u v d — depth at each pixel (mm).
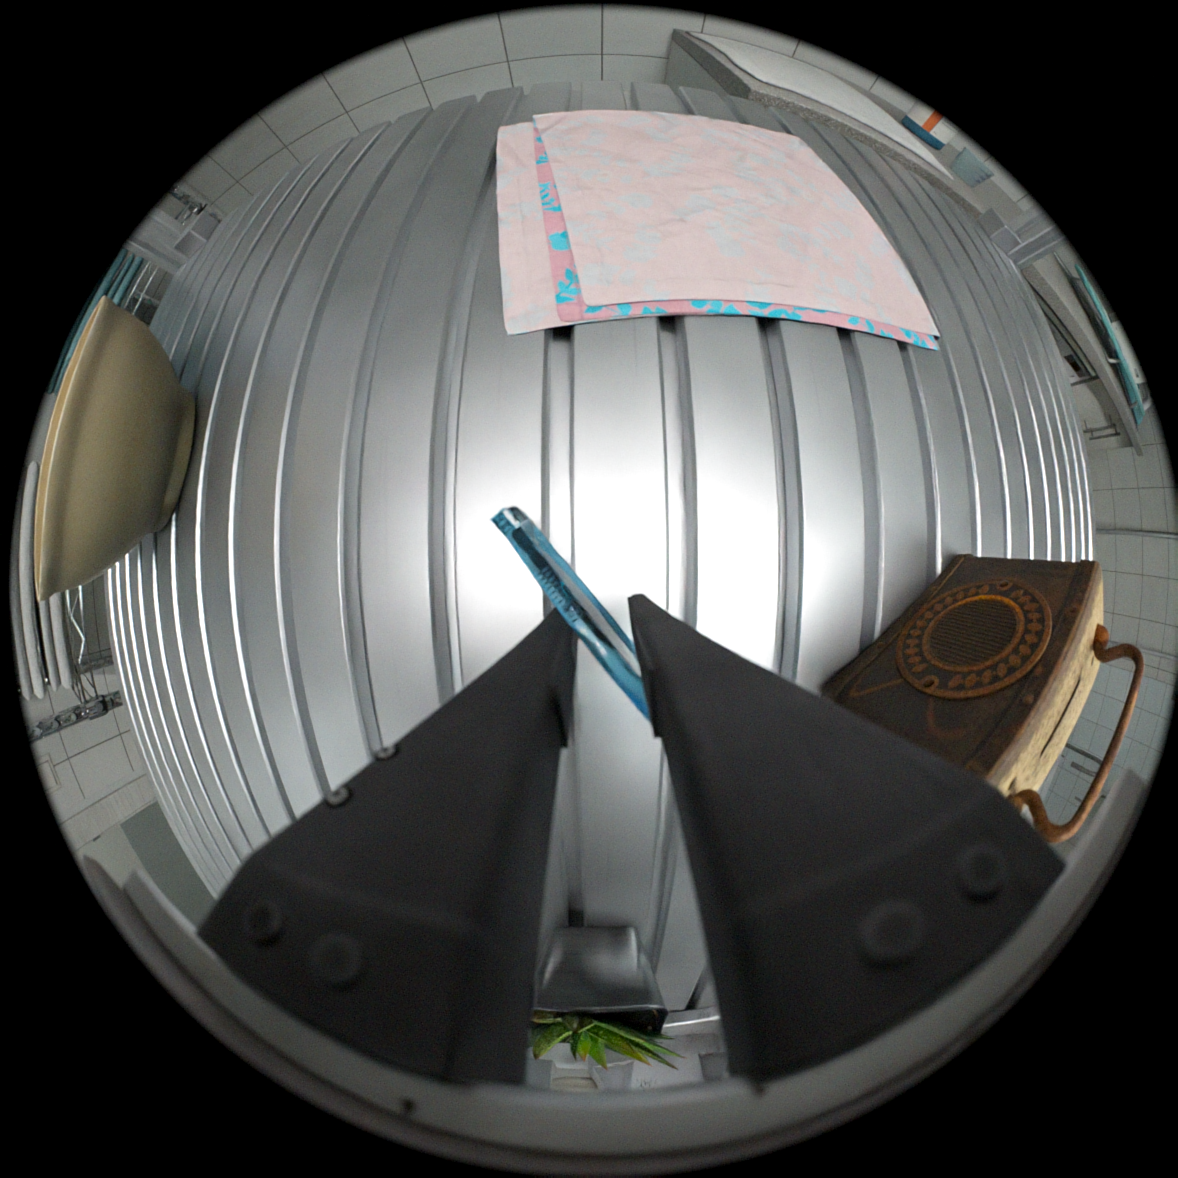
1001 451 110
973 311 100
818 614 118
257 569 118
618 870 129
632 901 132
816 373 110
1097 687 495
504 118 89
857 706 99
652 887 144
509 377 111
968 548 115
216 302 99
